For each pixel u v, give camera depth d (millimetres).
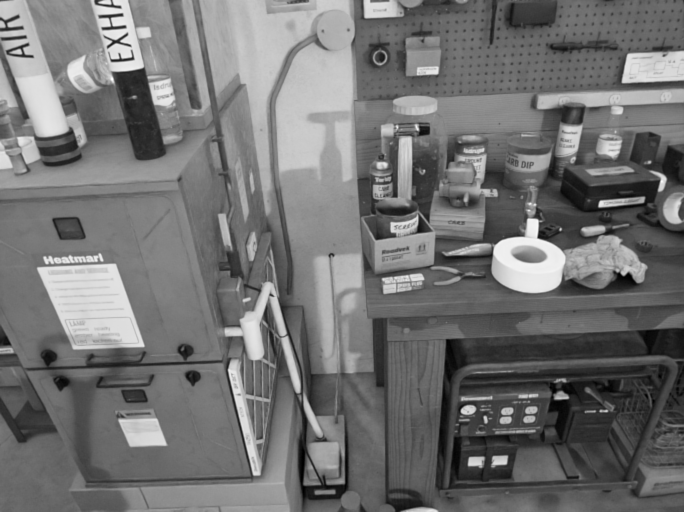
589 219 1352
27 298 1003
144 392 1144
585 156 1647
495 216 1395
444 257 1223
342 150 1657
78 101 1074
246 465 1290
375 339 1975
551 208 1420
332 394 2091
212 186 1081
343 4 1426
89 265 961
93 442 1240
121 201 890
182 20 994
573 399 1438
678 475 1574
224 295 1076
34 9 978
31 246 939
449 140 1616
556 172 1579
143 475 1311
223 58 1311
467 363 1361
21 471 1839
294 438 1557
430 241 1154
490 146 1628
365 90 1530
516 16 1387
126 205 895
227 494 1339
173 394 1150
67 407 1172
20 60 850
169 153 975
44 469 1842
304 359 1937
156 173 884
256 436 1323
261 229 1636
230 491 1331
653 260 1163
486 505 1636
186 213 906
